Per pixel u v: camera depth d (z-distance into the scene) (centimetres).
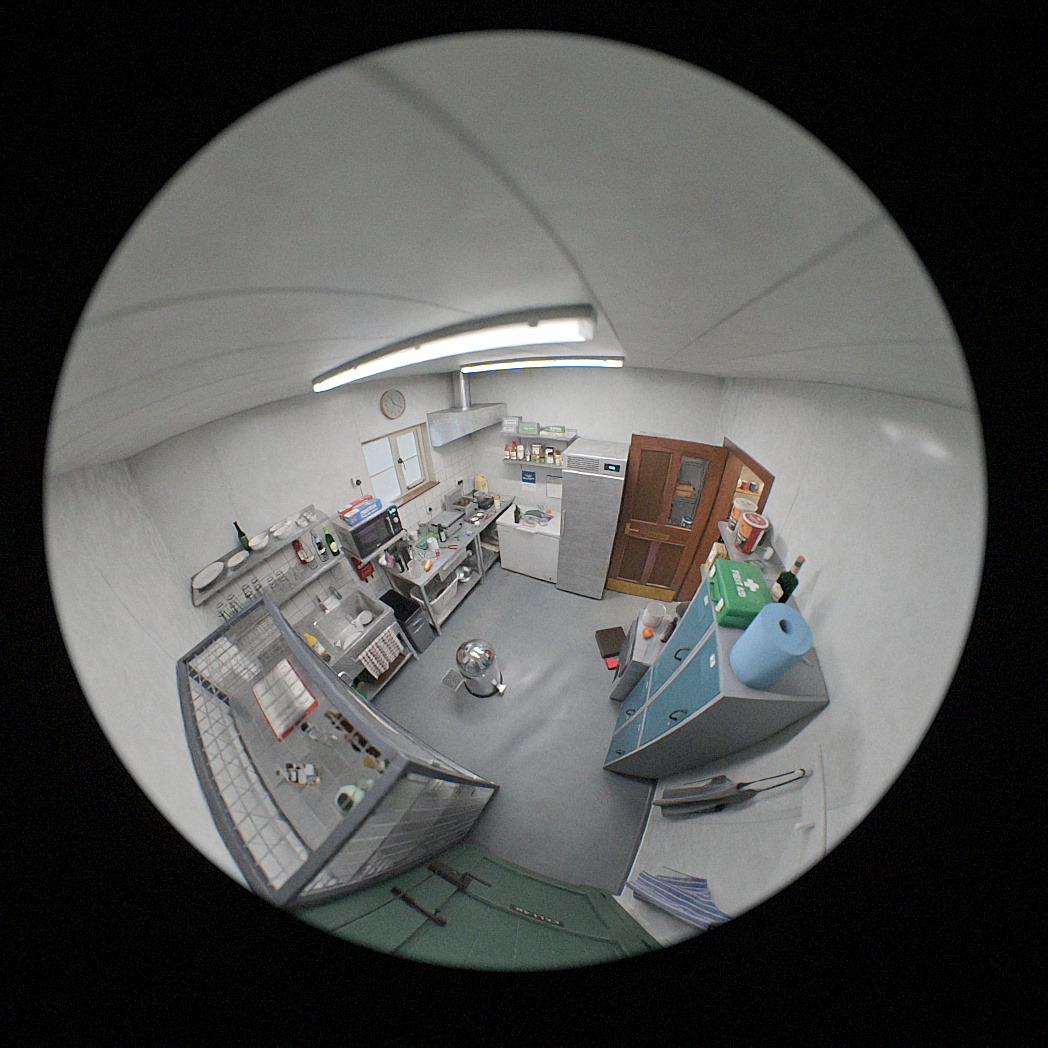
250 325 18.1
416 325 46.2
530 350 117.4
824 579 51.1
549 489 339.0
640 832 72.4
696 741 61.6
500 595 316.2
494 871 47.7
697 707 56.3
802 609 59.4
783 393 89.1
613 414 260.9
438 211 11.1
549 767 134.6
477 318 47.6
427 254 17.7
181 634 43.5
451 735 160.9
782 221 5.0
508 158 6.4
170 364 12.9
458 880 29.1
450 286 27.5
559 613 284.5
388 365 66.1
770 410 105.6
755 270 12.7
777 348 37.2
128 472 38.8
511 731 165.5
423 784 40.8
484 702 191.2
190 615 60.4
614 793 106.9
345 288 20.3
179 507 74.9
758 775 35.9
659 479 224.5
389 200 8.6
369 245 13.4
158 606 36.2
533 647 245.3
